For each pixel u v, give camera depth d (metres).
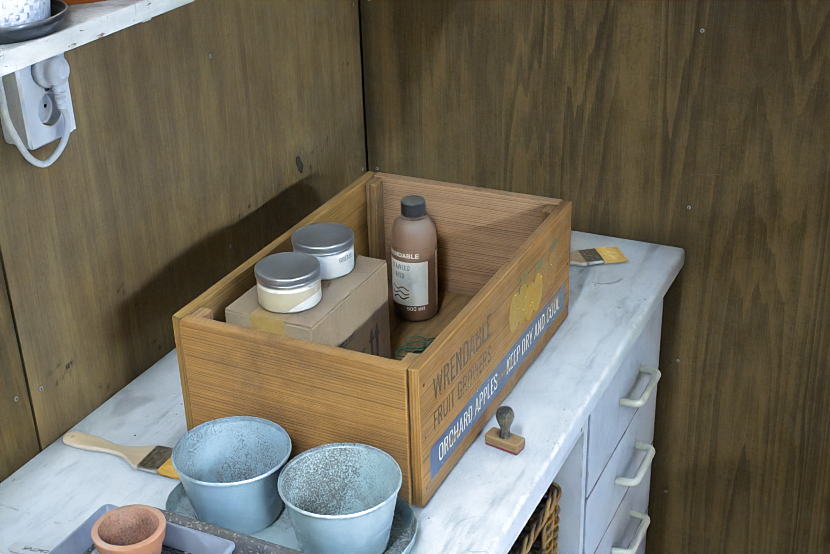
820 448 2.046
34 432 1.505
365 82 2.138
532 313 1.632
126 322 1.636
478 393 1.488
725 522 2.195
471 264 1.815
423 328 1.750
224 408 1.455
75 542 1.178
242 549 1.262
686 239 1.992
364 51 2.112
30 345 1.470
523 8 1.947
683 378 2.107
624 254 1.985
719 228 1.958
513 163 2.075
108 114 1.528
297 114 1.954
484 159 2.097
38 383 1.495
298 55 1.925
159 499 1.422
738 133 1.877
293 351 1.365
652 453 2.003
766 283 1.962
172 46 1.624
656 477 2.221
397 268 1.737
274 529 1.360
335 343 1.485
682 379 2.108
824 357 1.972
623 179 1.997
